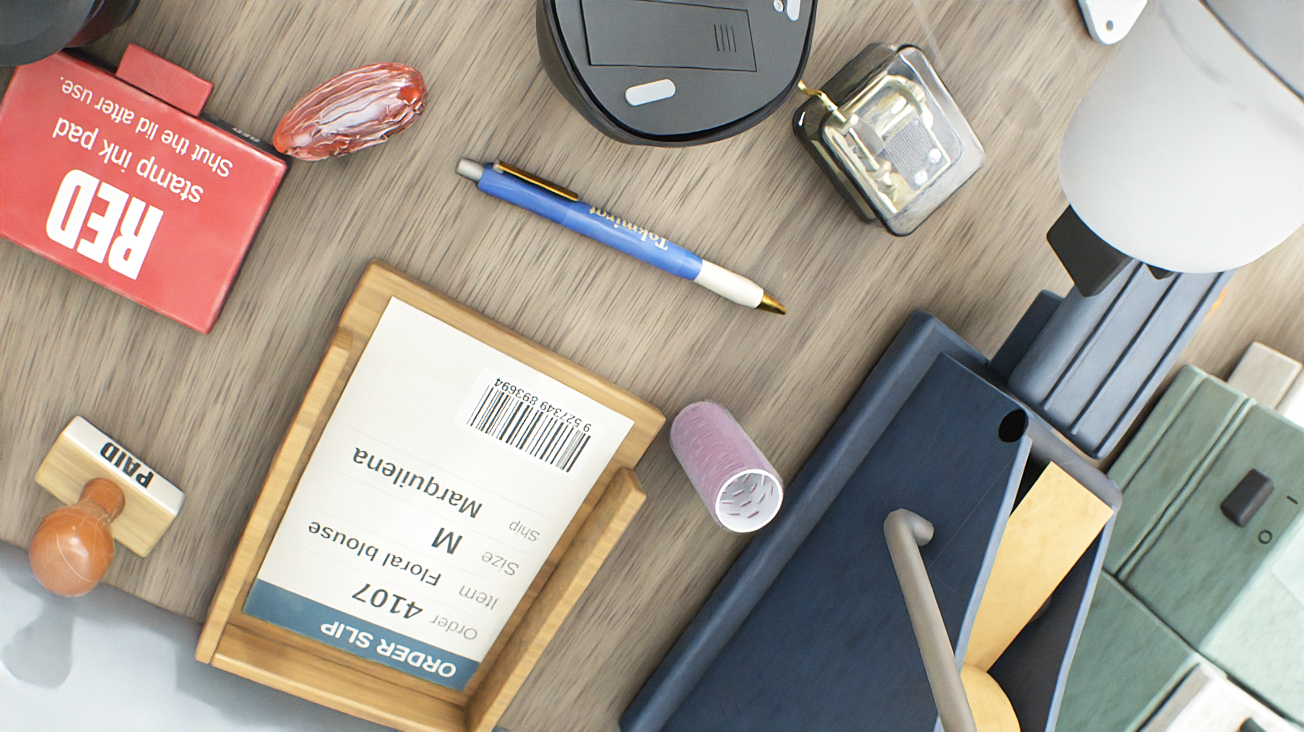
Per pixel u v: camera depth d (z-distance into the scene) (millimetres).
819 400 372
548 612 348
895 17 300
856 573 344
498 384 315
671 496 375
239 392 301
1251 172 134
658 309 333
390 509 327
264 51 248
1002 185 346
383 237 291
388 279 287
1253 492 348
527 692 405
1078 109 162
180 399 295
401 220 290
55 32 172
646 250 309
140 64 221
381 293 289
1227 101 125
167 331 282
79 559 240
